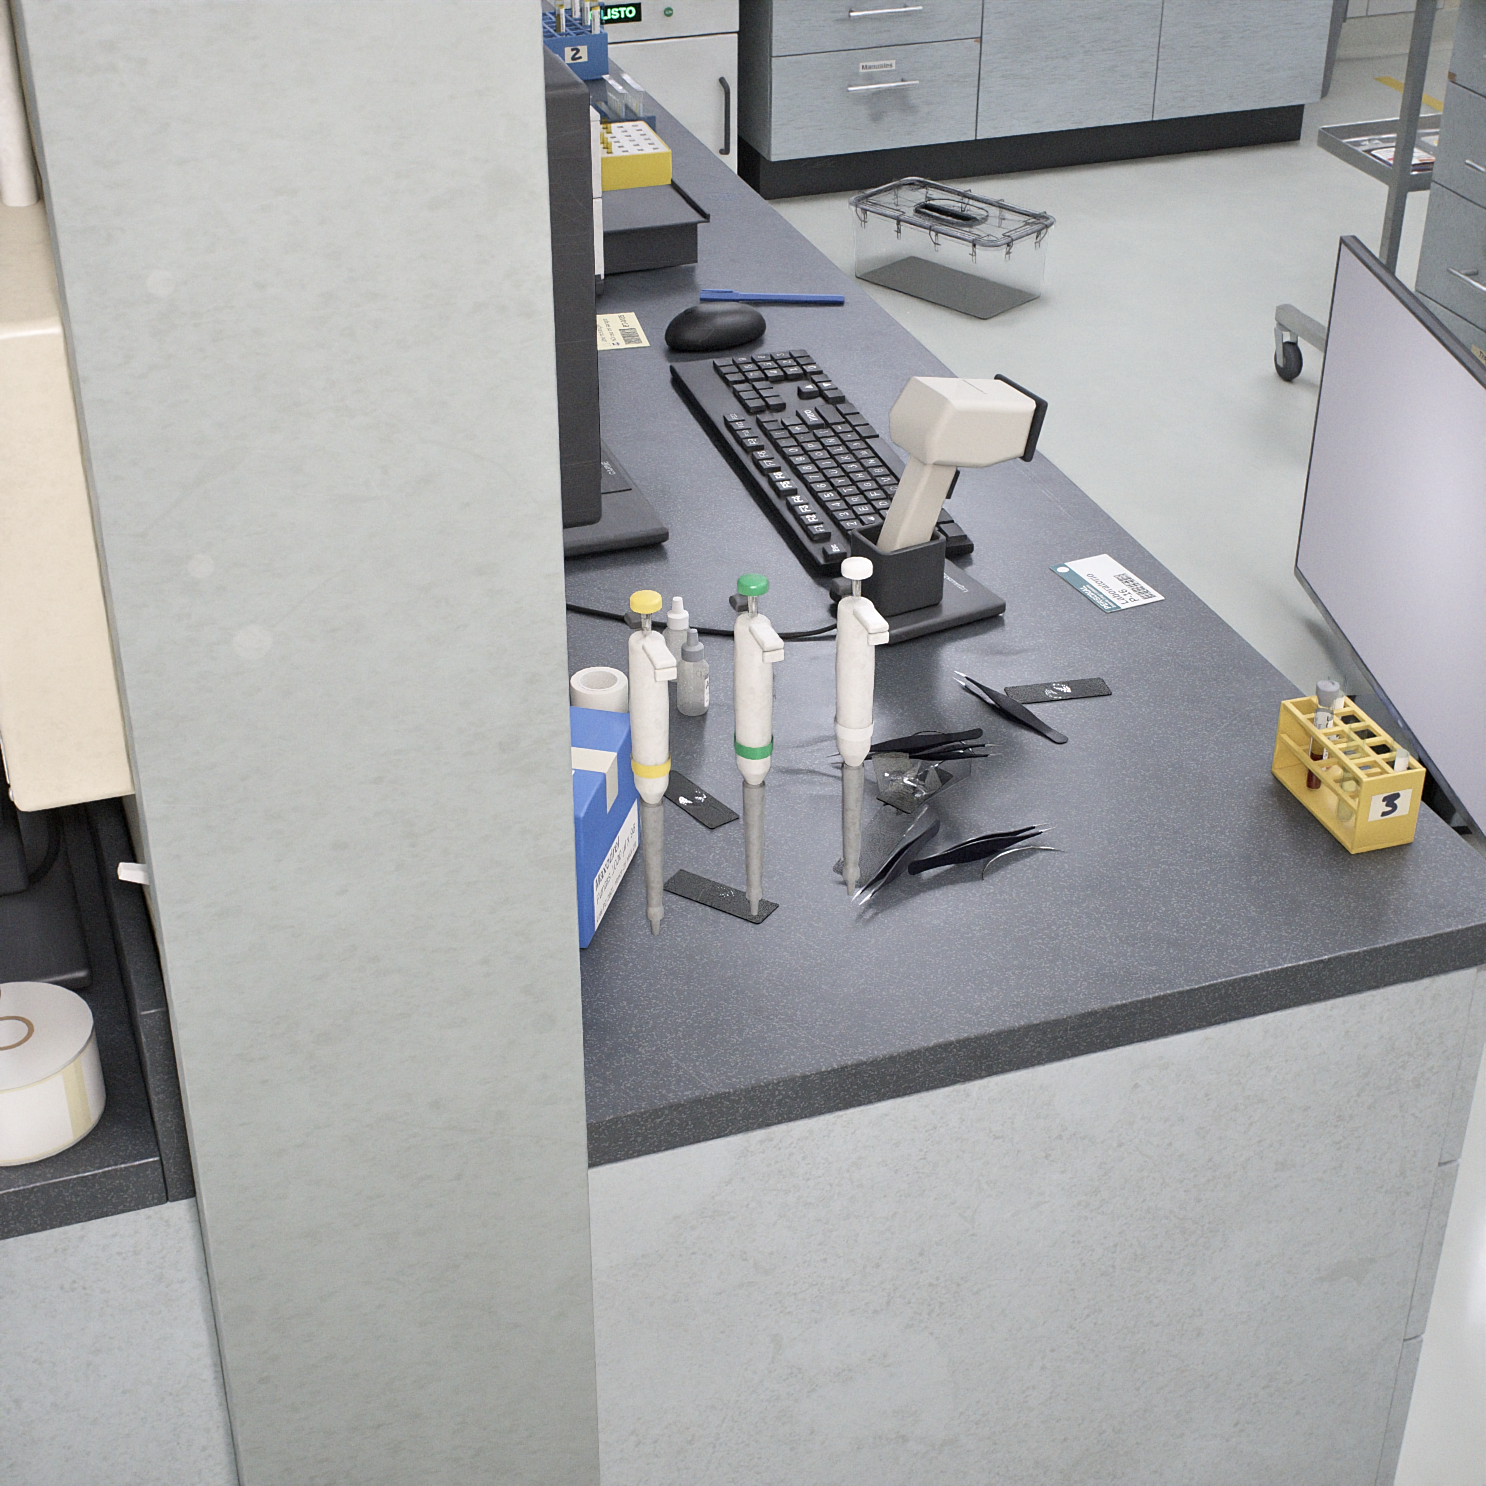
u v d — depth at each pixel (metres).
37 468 0.959
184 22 0.801
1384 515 3.376
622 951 1.501
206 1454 1.471
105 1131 1.354
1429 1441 2.338
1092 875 1.574
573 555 1.954
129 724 0.934
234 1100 1.028
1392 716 3.389
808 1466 1.573
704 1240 1.439
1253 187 5.568
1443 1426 2.355
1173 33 5.540
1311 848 1.602
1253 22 5.595
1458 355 3.090
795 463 2.076
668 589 1.916
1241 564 3.933
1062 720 1.743
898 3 5.280
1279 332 4.560
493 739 0.981
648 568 1.947
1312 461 3.652
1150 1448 1.685
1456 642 3.153
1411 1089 1.587
